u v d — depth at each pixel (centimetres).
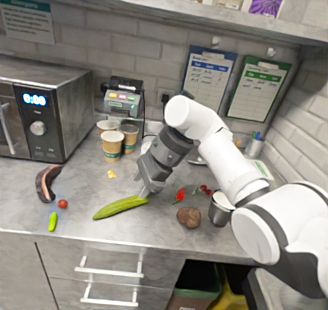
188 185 74.5
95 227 52.8
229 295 78.9
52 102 58.6
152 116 103.9
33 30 82.9
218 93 94.3
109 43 85.5
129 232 53.2
